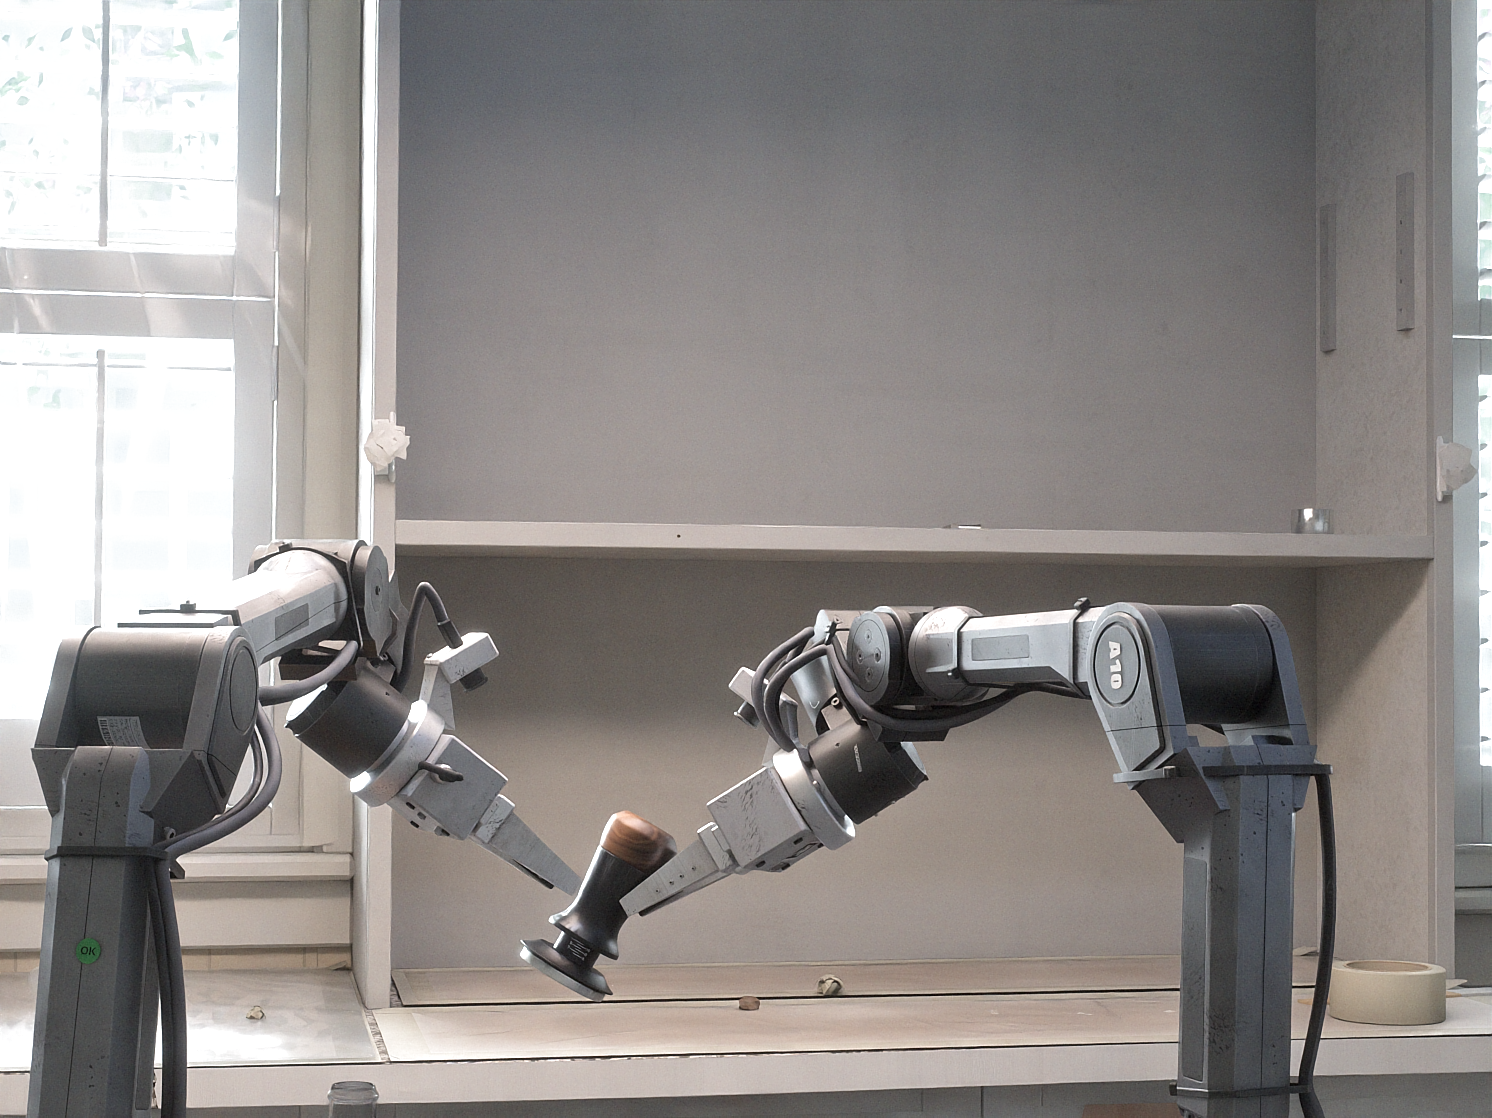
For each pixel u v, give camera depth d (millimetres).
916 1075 2208
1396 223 2758
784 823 1519
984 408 2903
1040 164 2925
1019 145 2921
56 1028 1119
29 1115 1119
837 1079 2195
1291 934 1220
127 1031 1121
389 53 2474
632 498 2822
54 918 1131
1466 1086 2340
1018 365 2913
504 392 2798
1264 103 2980
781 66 2870
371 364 2486
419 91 2790
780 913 2839
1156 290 2948
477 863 2776
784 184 2866
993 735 2893
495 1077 2138
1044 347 2919
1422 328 2715
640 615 2819
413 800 1492
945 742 2882
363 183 2700
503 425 2797
